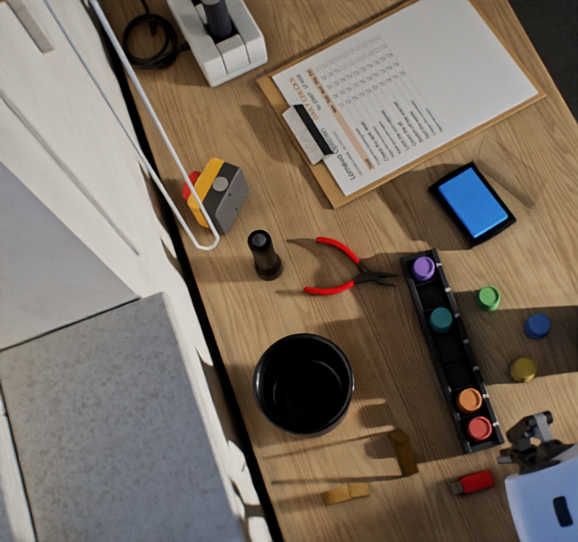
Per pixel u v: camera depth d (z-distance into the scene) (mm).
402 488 888
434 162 1013
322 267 981
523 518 569
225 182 947
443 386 905
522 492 571
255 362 950
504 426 900
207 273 992
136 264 683
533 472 575
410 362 933
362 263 978
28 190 430
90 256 535
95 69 909
